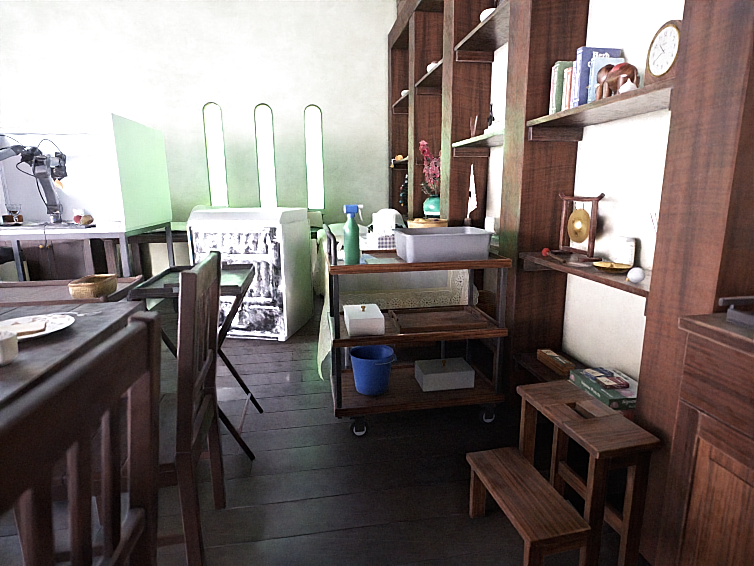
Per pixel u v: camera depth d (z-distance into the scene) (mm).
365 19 4826
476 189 3079
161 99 4649
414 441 2006
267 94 4812
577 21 1932
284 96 4845
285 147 4954
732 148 1028
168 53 4575
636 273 1402
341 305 2444
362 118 5031
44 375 975
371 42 4884
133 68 4549
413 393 2135
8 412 400
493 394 2079
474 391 2151
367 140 5089
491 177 3015
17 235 2923
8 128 4470
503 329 2010
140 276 2035
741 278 1097
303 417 2225
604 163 1879
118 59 4510
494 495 1332
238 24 4629
